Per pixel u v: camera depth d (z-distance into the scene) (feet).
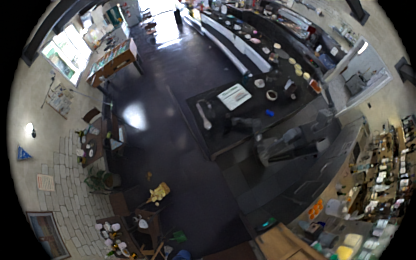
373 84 3.174
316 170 4.625
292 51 6.993
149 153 6.210
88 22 3.328
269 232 2.332
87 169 3.872
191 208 5.298
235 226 4.948
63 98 2.414
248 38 5.107
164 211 5.171
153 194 5.282
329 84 8.435
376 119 2.782
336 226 1.852
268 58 4.610
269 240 2.013
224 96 3.806
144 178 5.734
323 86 2.798
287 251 1.336
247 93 3.859
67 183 2.086
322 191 2.774
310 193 3.321
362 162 2.889
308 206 2.652
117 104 7.356
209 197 5.514
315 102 7.481
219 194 5.567
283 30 6.345
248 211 5.226
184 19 12.288
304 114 7.076
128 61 6.241
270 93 3.845
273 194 5.482
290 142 2.799
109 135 4.456
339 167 3.051
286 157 3.742
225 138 3.380
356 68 6.481
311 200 2.885
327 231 2.020
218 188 5.671
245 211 5.232
